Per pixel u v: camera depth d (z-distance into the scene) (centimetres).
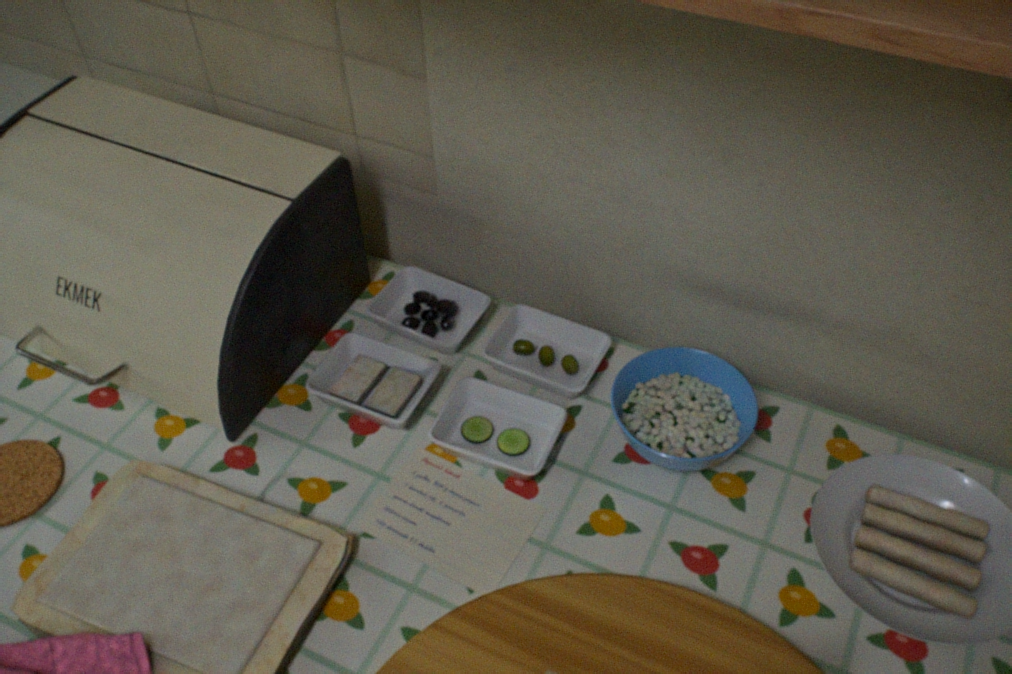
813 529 82.2
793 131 76.7
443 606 79.7
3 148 98.4
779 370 95.9
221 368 86.9
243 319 86.8
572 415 94.0
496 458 90.1
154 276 89.3
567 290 102.4
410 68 91.0
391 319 103.5
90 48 112.2
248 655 74.8
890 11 51.3
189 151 95.6
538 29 81.2
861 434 91.7
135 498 85.4
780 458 89.9
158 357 90.5
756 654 74.3
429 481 88.6
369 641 77.7
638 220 90.8
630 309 99.9
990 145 70.0
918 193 75.3
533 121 88.4
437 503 86.9
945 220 75.9
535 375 93.9
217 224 89.2
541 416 92.4
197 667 74.2
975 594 79.0
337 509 86.7
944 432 91.4
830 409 94.2
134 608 77.8
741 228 85.8
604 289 99.6
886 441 91.0
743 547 83.2
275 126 106.2
